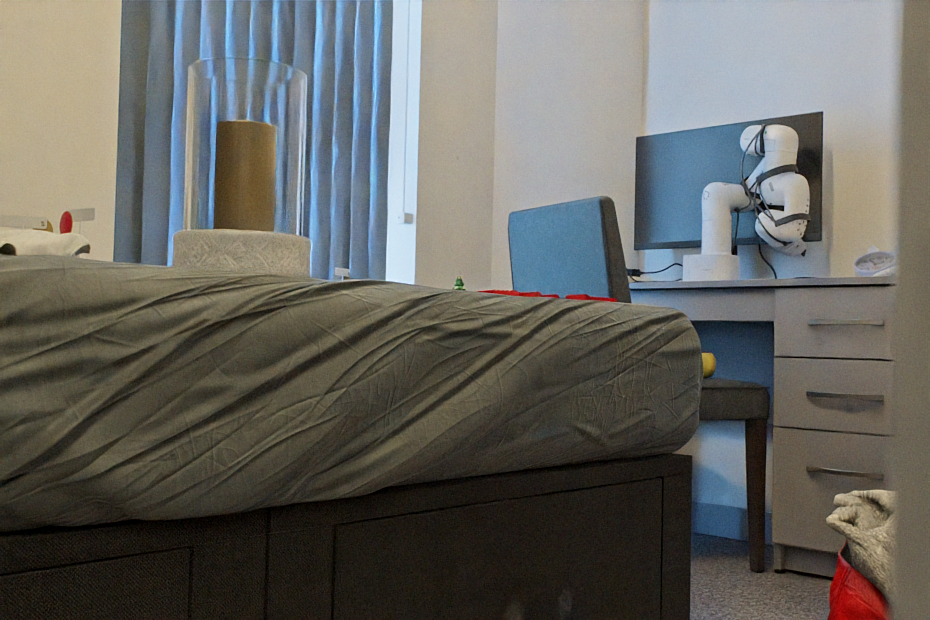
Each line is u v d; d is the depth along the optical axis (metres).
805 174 2.893
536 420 1.485
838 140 2.987
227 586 1.127
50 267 0.986
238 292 1.128
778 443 2.658
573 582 1.593
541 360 1.472
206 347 1.073
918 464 0.180
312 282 1.243
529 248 2.711
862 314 2.527
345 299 1.241
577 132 3.340
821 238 2.863
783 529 2.640
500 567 1.465
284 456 1.124
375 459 1.242
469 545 1.417
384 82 3.012
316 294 1.208
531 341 1.467
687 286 2.841
